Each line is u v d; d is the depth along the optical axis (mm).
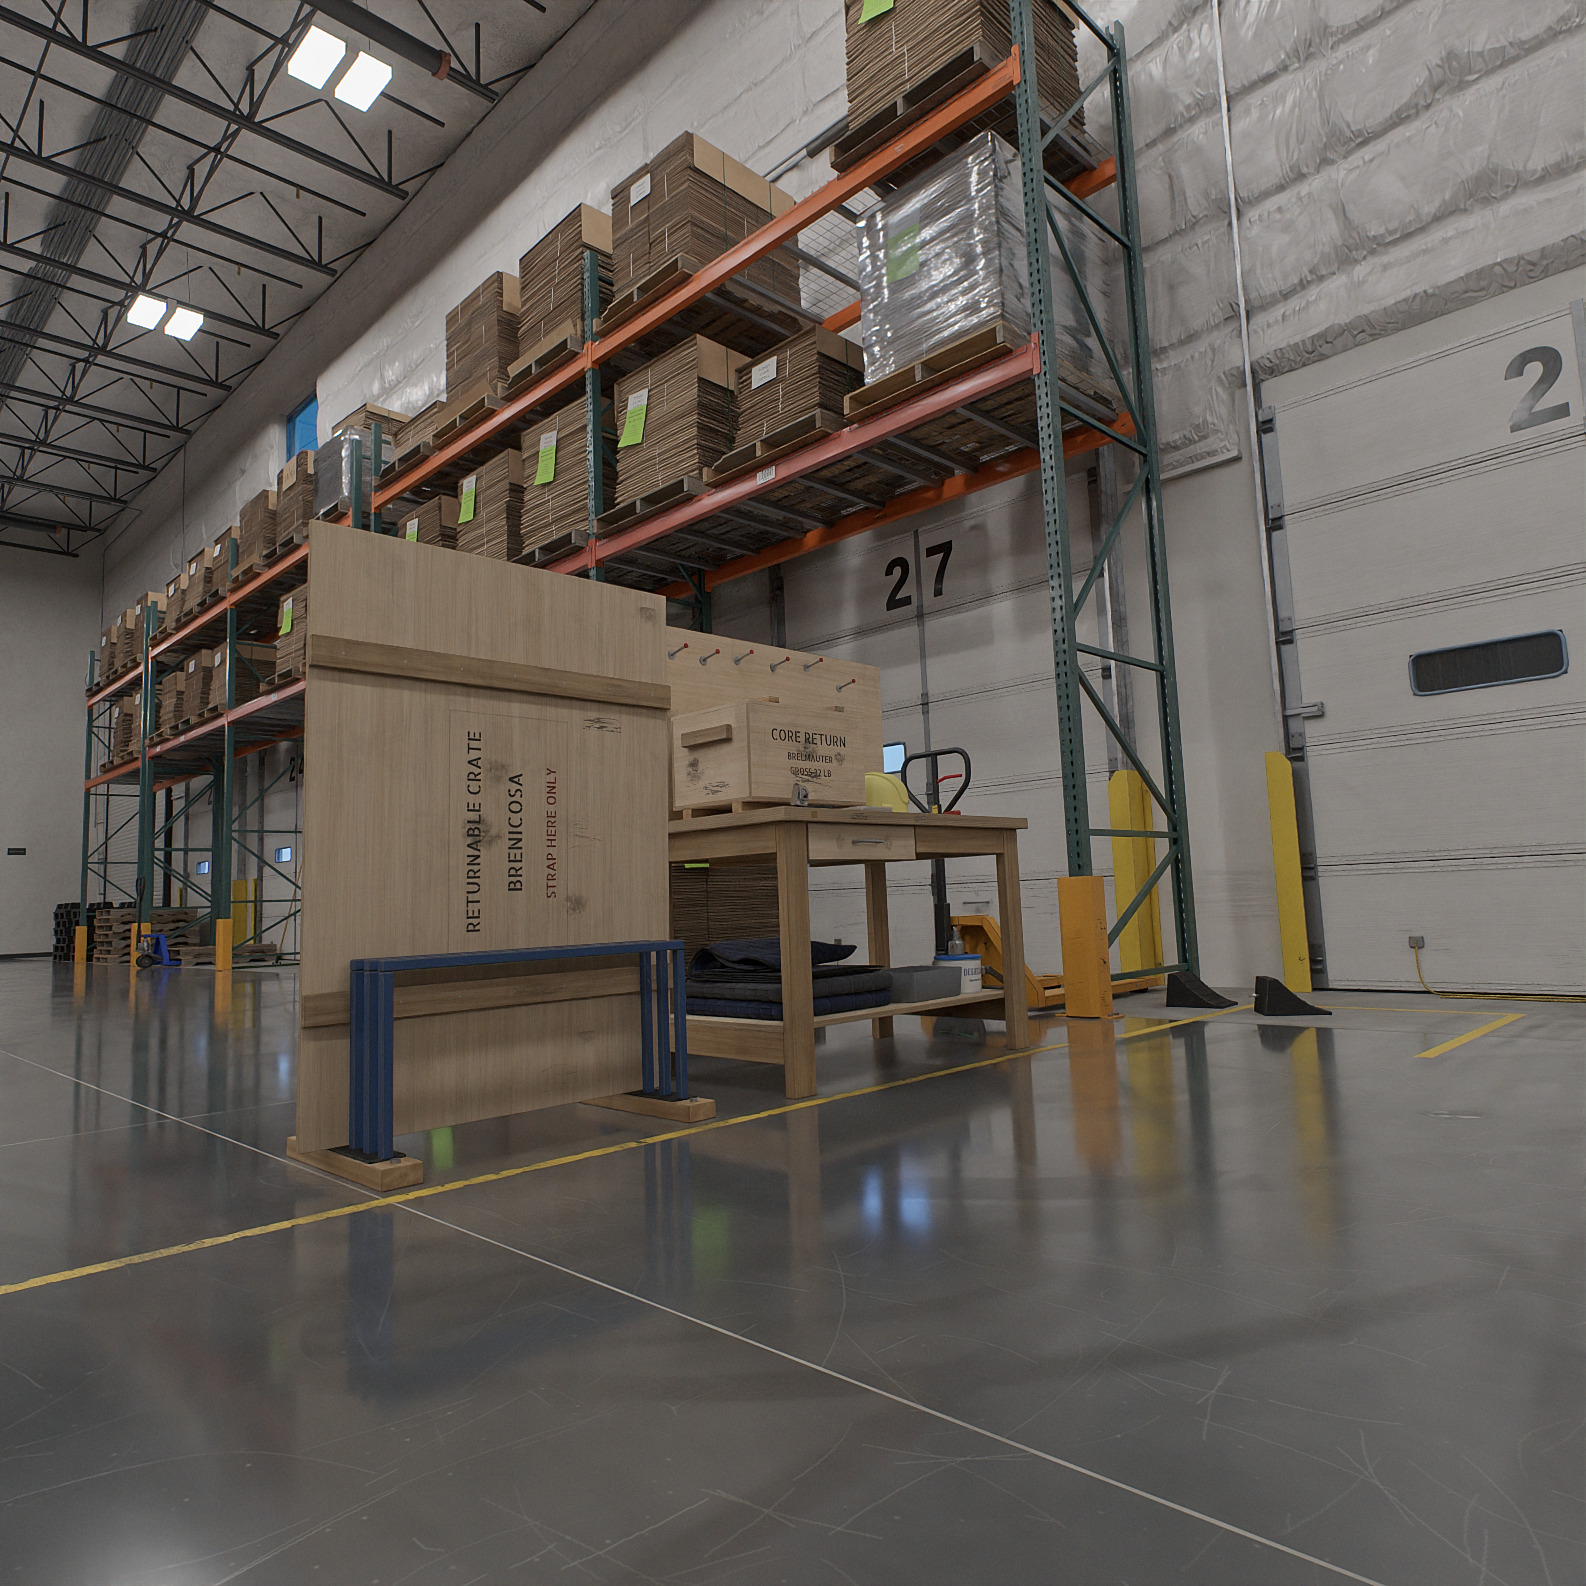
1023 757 6667
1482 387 4987
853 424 6080
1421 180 5159
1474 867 4914
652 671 3086
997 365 5149
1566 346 4763
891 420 5614
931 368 5458
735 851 3208
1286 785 5422
